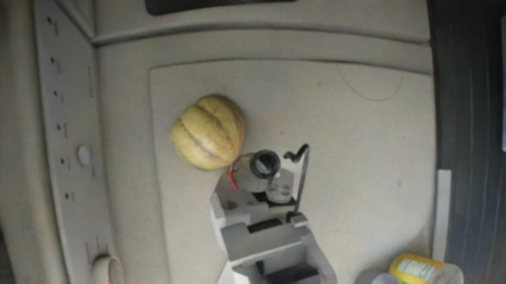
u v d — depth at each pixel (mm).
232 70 289
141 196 364
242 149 325
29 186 198
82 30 259
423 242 369
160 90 295
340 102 302
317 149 325
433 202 348
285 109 307
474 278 1400
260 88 298
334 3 269
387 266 381
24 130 182
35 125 190
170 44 292
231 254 156
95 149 302
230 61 285
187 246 365
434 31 920
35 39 173
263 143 323
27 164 192
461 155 1143
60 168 222
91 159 290
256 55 300
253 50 297
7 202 200
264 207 177
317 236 365
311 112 308
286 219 168
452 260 1354
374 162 330
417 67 297
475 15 865
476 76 985
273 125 315
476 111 1054
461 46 934
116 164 347
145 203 367
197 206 349
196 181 338
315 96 300
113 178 353
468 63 964
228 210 174
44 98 188
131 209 369
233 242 162
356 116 308
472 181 1191
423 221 358
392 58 295
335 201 349
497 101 1024
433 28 913
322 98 301
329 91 297
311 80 293
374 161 329
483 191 1209
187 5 270
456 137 1111
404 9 266
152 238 384
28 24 162
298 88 297
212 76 291
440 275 282
